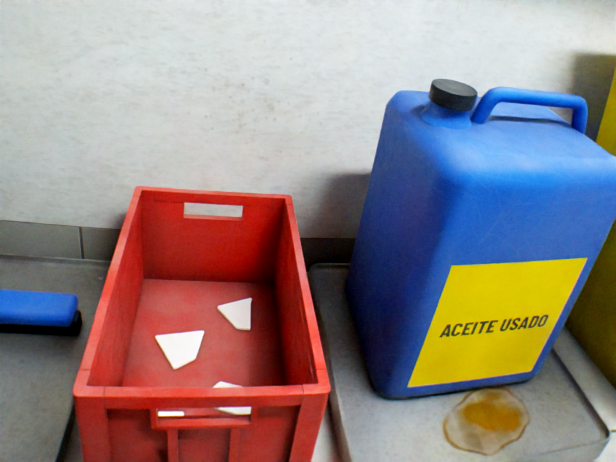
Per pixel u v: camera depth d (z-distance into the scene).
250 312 0.775
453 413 0.628
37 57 0.672
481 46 0.817
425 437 0.587
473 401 0.651
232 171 0.807
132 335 0.685
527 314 0.614
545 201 0.541
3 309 0.600
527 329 0.628
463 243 0.537
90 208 0.779
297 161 0.825
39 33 0.660
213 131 0.774
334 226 0.892
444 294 0.562
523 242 0.559
